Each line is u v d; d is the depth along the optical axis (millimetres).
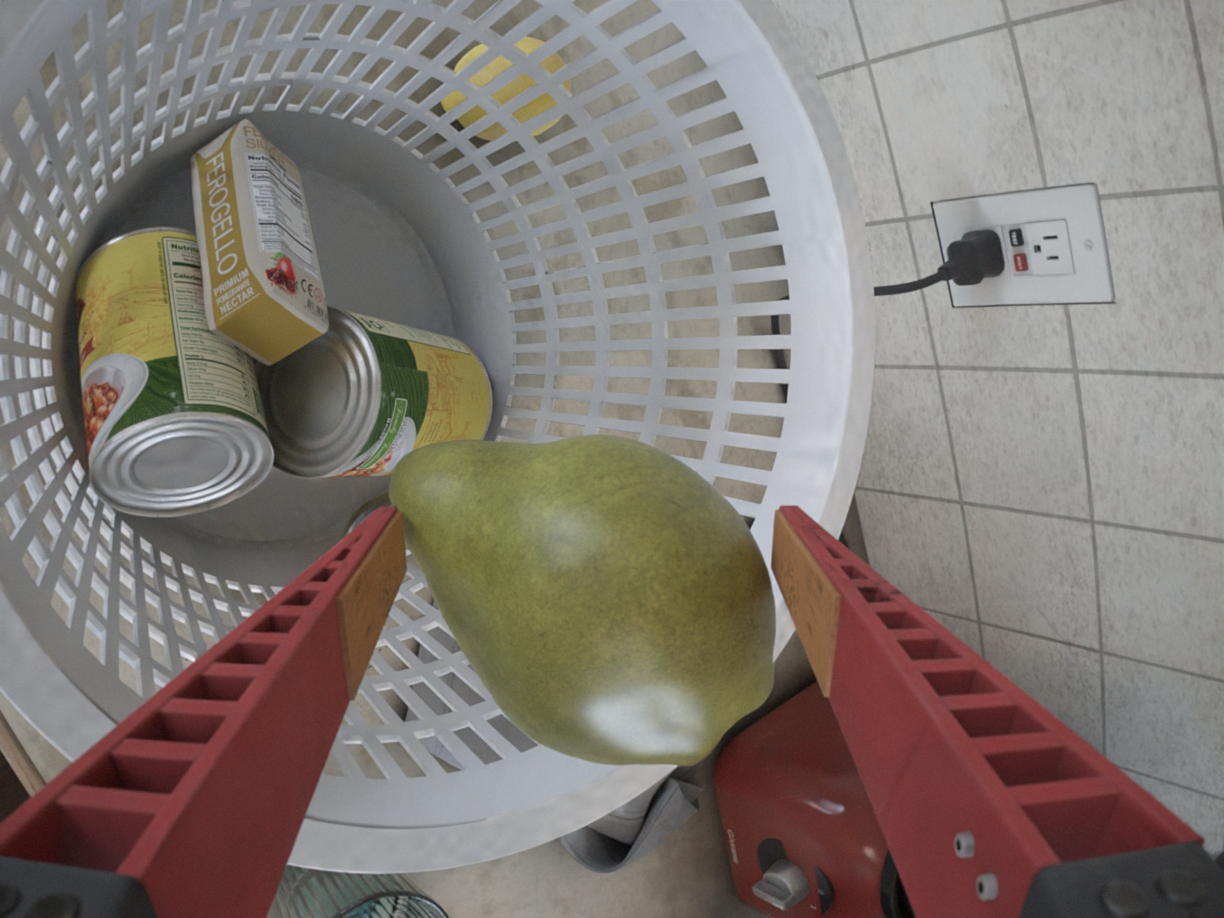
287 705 108
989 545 634
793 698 691
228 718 94
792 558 163
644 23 285
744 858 653
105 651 209
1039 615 621
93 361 324
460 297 483
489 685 175
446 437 419
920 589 712
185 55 270
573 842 550
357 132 404
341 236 459
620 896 627
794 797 593
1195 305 435
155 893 69
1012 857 74
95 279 338
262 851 95
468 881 550
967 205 528
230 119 367
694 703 162
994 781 83
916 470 662
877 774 114
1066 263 489
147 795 79
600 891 615
